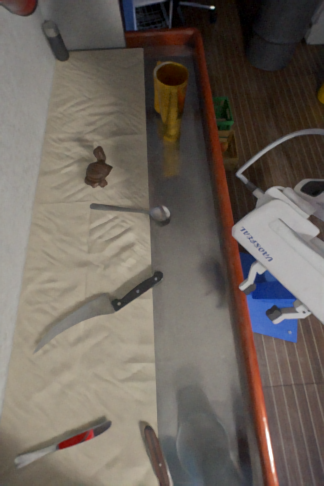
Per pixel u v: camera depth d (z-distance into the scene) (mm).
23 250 432
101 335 391
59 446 333
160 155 518
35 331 394
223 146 1532
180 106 437
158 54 634
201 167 506
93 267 431
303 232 226
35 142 497
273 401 1105
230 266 401
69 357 380
